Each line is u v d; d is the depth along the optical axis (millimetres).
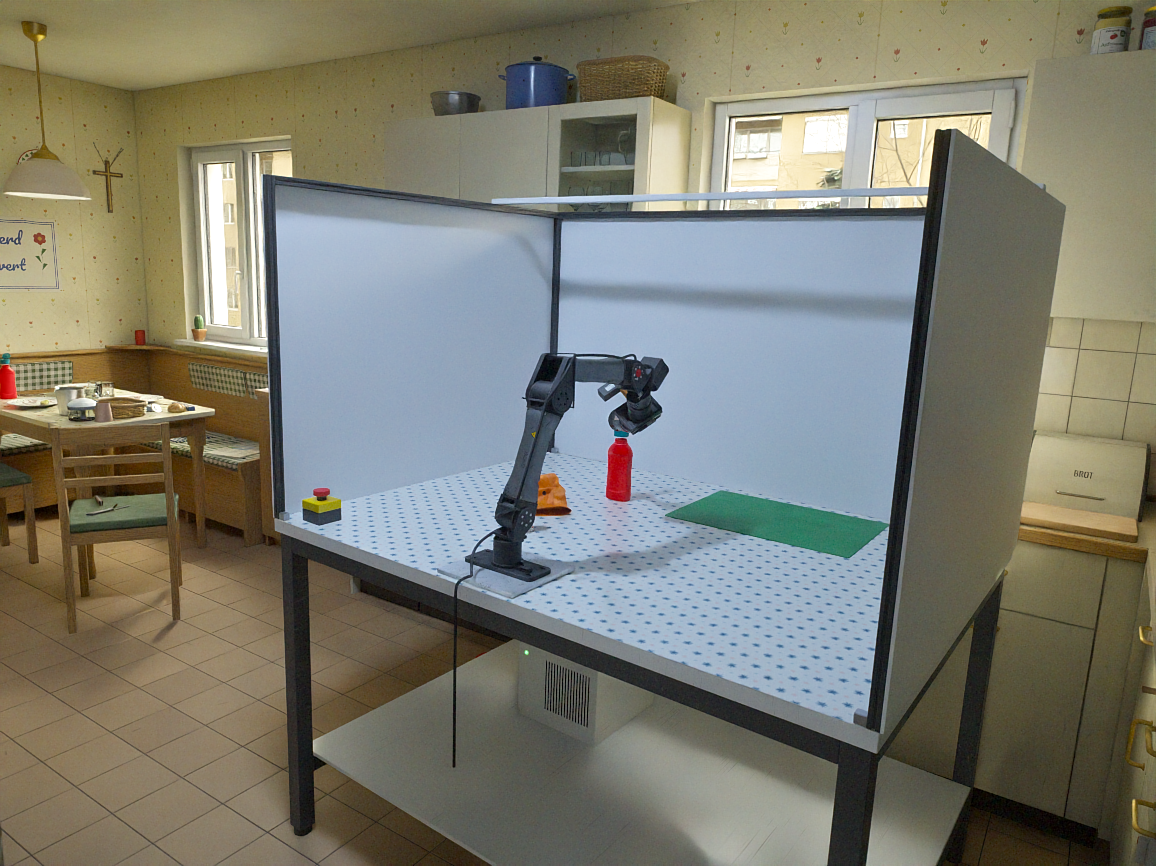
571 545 1926
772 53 2957
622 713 2348
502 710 2420
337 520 2038
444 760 2164
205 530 4340
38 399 4232
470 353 2524
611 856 1832
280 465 2019
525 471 1678
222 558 4204
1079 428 2583
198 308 5294
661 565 1816
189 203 5148
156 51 4160
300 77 4336
